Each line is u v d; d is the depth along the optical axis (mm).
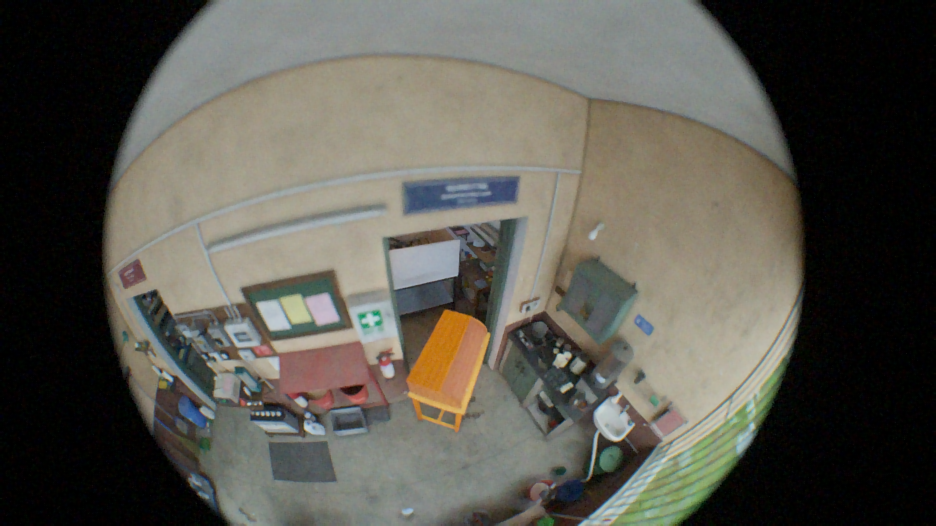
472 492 1403
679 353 976
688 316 938
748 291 447
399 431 2029
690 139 726
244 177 818
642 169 1176
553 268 2203
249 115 673
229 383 1103
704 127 582
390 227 1343
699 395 689
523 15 410
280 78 659
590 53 560
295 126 841
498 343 2549
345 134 982
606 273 1597
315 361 1453
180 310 796
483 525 937
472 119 1199
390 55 841
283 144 855
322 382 1349
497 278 2238
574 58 675
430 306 3566
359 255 1345
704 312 806
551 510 1062
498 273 2205
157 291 1660
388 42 676
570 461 1579
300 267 1210
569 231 2023
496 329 2546
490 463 1713
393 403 2346
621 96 996
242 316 1119
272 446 1380
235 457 923
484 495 1363
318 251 1219
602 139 1426
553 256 2107
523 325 2512
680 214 962
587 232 1819
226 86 460
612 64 578
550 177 1629
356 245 1307
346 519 893
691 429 623
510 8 379
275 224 1026
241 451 1064
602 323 1513
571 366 1922
